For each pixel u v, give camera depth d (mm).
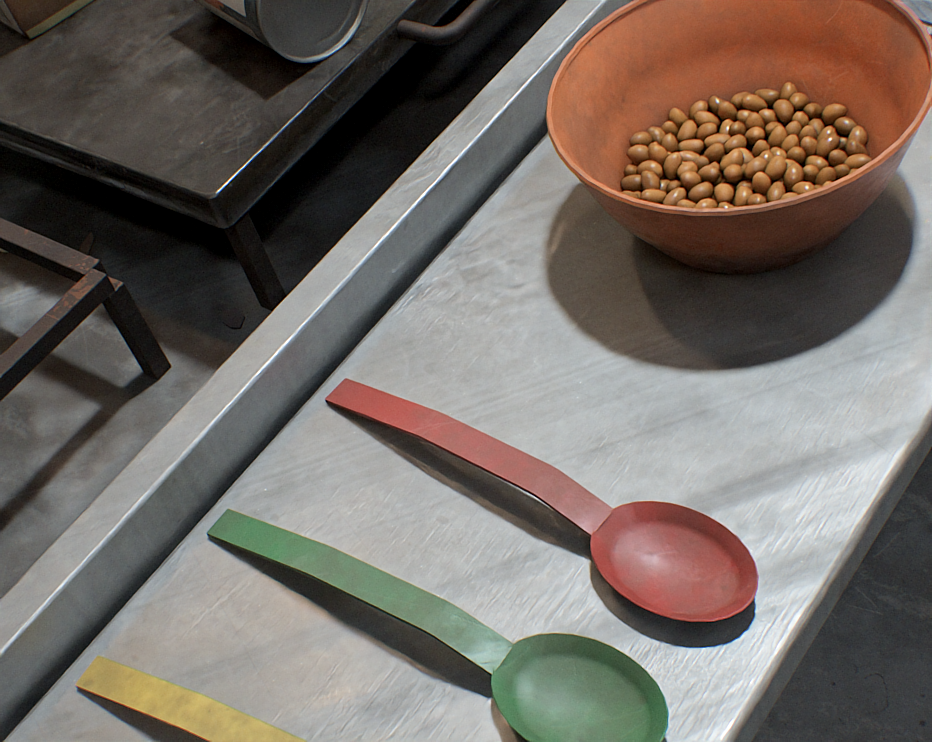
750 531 492
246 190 740
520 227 622
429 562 515
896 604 1467
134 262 872
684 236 531
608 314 575
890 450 500
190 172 776
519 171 647
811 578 474
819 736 1394
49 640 519
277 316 584
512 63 660
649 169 591
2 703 511
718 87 621
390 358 588
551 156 648
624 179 594
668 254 570
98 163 775
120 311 758
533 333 578
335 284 588
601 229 609
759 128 595
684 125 611
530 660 472
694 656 465
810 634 472
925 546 1504
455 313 596
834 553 478
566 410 547
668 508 495
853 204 524
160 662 515
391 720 476
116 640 526
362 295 600
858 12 580
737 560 477
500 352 576
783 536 487
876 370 524
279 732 464
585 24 668
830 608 481
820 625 478
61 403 804
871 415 512
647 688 453
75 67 876
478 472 537
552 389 556
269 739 463
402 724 474
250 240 775
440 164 624
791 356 538
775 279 566
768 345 545
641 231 547
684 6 608
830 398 521
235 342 803
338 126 914
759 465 509
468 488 534
